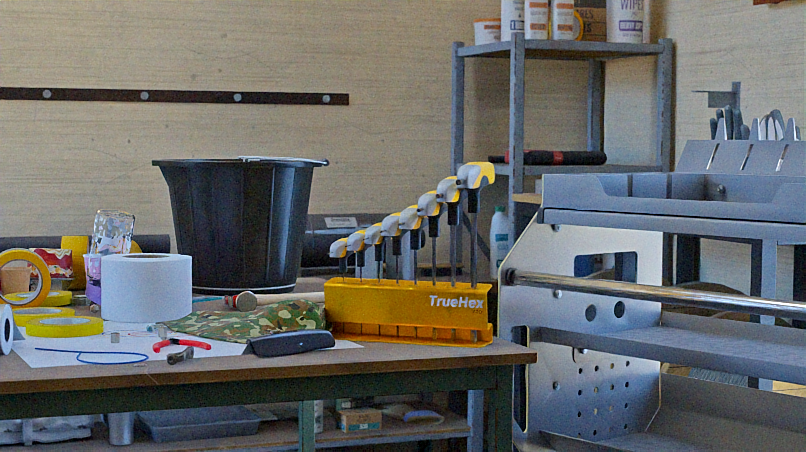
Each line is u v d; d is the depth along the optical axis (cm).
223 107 435.6
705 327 263.8
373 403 443.3
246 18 436.3
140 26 424.4
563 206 243.9
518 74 414.4
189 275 233.4
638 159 458.2
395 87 456.2
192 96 431.1
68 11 416.2
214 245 264.5
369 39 451.7
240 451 393.3
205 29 431.8
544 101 476.4
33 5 412.4
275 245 266.9
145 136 427.3
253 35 437.5
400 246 209.4
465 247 469.4
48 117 416.3
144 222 429.1
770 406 253.5
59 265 261.4
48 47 414.8
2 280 255.3
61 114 417.6
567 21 423.5
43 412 179.1
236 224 263.1
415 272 209.3
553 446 252.9
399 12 454.8
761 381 293.2
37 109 414.9
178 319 225.6
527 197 394.8
